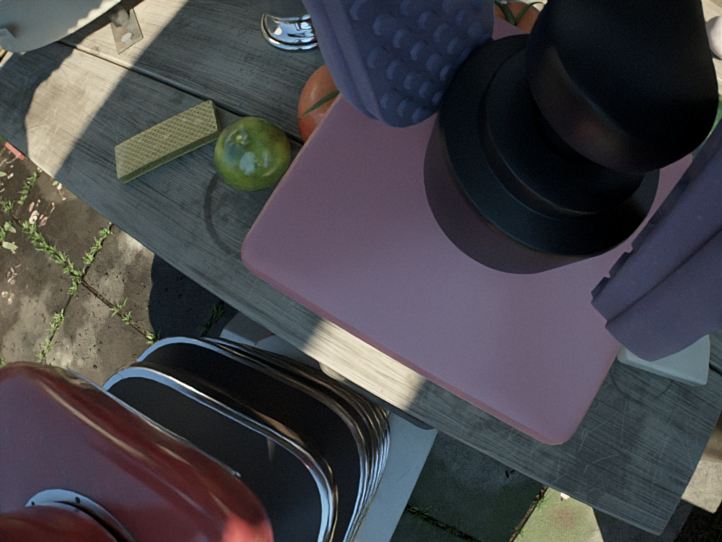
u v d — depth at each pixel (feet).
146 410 1.563
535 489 3.410
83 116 1.469
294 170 0.309
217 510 1.034
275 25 1.393
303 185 0.305
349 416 1.817
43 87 1.548
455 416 1.131
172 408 1.579
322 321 1.215
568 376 0.290
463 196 0.204
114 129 1.433
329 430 1.749
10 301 4.230
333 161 0.304
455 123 0.204
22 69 1.608
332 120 0.311
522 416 0.293
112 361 3.966
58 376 1.218
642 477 1.037
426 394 1.150
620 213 0.201
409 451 3.091
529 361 0.289
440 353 0.295
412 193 0.288
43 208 4.458
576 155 0.183
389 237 0.290
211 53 1.462
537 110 0.191
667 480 1.025
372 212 0.291
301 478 1.500
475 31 0.203
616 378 1.110
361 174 0.297
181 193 1.341
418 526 3.430
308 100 1.084
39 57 1.607
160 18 1.544
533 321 0.285
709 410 1.054
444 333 0.293
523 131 0.187
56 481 1.027
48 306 4.163
